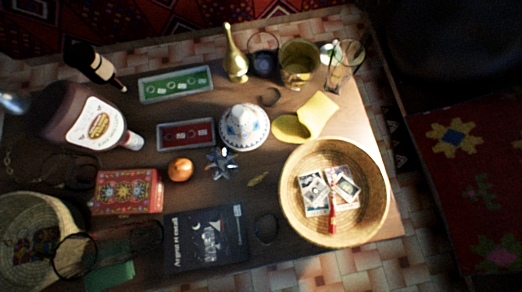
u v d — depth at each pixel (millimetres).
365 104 1204
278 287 977
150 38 1252
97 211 484
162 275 500
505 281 714
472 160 662
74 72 1266
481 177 644
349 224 521
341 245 463
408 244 1020
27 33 1072
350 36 1320
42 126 343
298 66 635
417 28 784
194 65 642
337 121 595
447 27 721
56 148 579
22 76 1261
